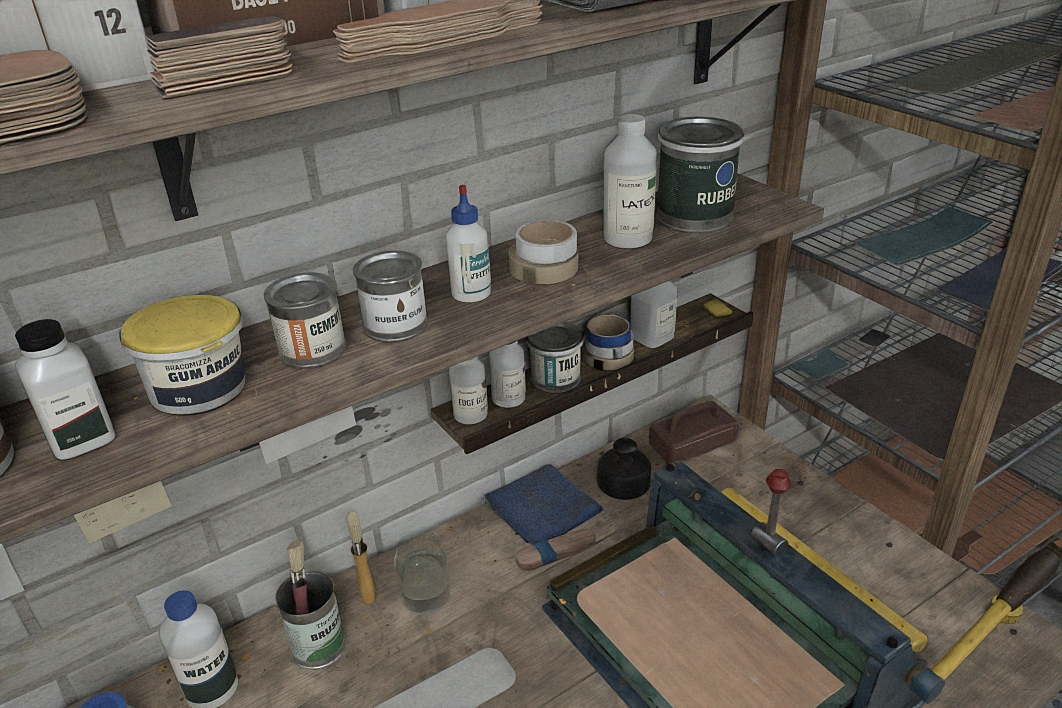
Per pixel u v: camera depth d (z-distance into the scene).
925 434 1.511
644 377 1.526
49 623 1.073
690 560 1.181
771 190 1.319
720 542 1.163
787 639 1.069
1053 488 2.618
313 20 0.840
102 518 1.049
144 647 1.174
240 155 0.953
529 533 1.340
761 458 1.476
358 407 1.200
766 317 1.576
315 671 1.154
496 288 1.097
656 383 1.553
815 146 1.512
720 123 1.210
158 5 0.776
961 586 1.234
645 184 1.125
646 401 1.563
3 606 1.030
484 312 1.049
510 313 1.045
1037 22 1.731
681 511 1.214
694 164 1.155
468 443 1.200
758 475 1.441
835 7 1.382
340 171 1.026
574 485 1.420
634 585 1.147
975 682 1.106
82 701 1.128
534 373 1.291
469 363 1.184
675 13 0.945
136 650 1.168
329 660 1.157
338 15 0.851
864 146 1.590
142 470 0.828
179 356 0.846
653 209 1.162
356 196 1.054
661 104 1.266
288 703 1.115
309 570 1.280
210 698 1.097
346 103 0.994
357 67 0.792
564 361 1.261
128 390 0.938
